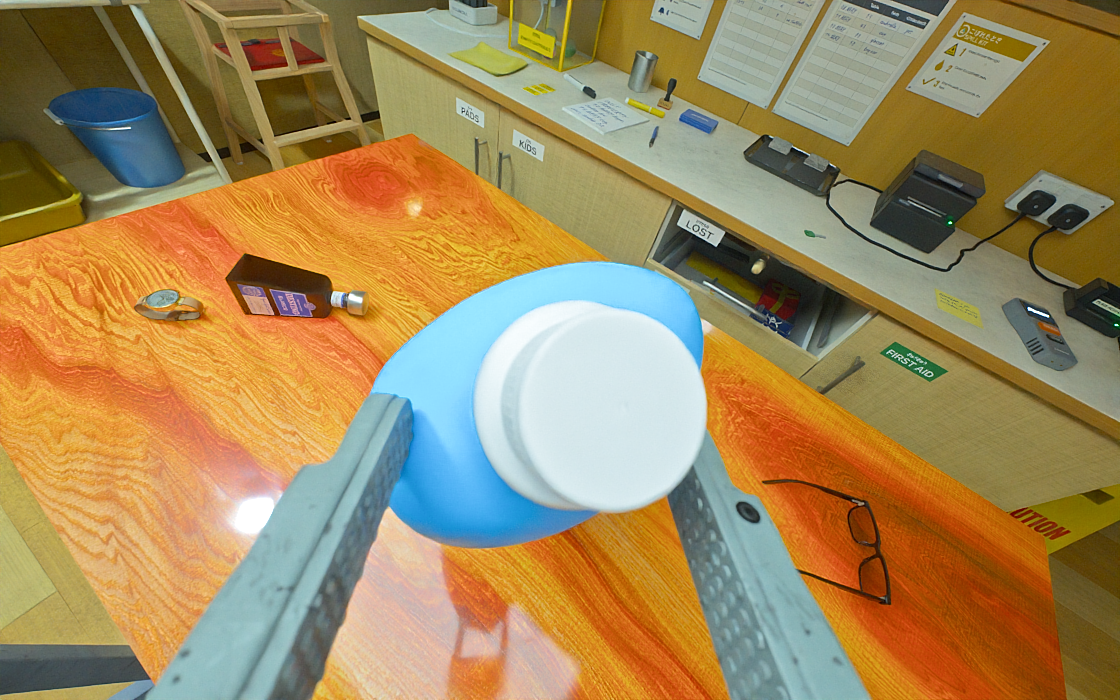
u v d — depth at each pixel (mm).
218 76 1687
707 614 87
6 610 884
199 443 492
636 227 1018
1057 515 1041
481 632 431
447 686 399
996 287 875
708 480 97
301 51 1703
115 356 538
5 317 541
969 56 866
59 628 883
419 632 421
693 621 477
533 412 67
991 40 837
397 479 102
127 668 630
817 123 1086
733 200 887
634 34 1225
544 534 123
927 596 552
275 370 570
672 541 530
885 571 519
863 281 782
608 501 69
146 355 547
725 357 763
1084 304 850
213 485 467
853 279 780
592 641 445
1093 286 838
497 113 1067
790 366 990
